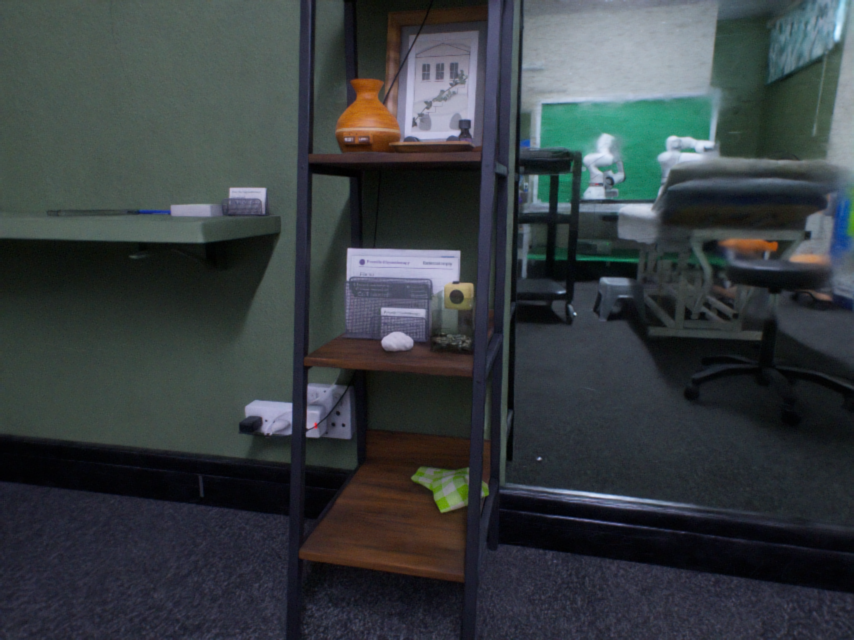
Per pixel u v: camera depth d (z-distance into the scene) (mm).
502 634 1040
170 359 1426
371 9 1147
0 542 1324
